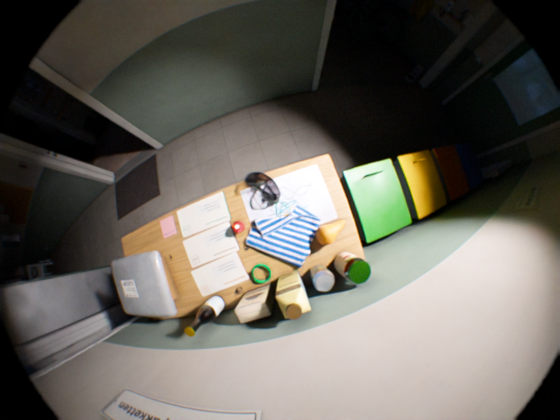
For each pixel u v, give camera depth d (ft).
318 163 1.959
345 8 4.874
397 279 1.259
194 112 3.964
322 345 0.858
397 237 2.454
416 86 4.781
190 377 0.705
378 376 0.472
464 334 0.379
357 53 4.830
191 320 1.768
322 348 0.830
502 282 0.404
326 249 1.923
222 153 4.634
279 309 1.583
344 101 4.704
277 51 2.806
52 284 1.314
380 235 2.459
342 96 4.712
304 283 1.909
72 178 2.654
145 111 2.896
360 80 4.752
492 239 0.797
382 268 1.627
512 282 0.329
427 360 0.404
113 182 4.624
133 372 0.636
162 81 2.369
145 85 2.174
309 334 1.021
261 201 1.942
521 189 0.905
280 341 1.030
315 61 3.373
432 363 0.372
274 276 1.912
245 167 4.615
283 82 4.036
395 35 4.280
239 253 1.922
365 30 4.955
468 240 1.094
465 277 0.720
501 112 1.843
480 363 0.187
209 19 1.401
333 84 4.734
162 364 0.826
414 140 4.662
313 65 3.528
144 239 1.927
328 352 0.776
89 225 4.561
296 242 1.860
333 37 4.879
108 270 3.956
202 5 1.014
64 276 1.890
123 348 0.991
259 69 3.284
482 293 0.488
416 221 2.854
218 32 1.802
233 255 1.914
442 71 3.262
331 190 1.947
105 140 4.714
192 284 1.906
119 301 3.946
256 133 4.654
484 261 0.685
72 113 2.481
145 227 1.933
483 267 0.648
